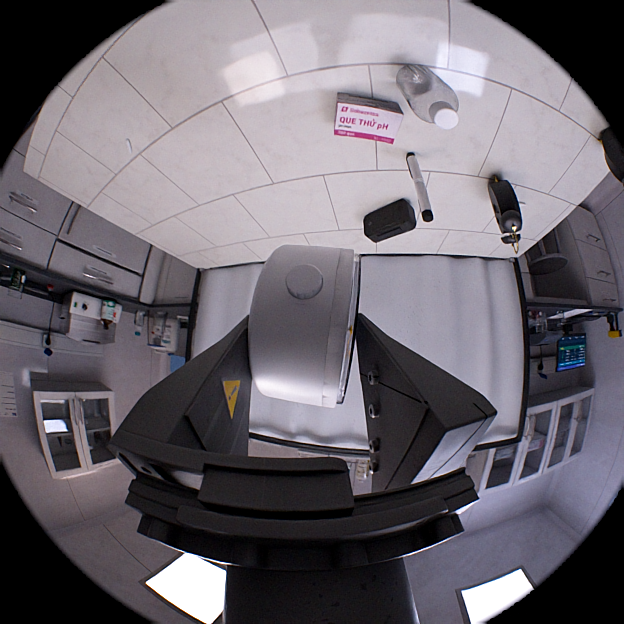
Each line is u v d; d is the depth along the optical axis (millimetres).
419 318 685
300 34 99
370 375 82
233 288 887
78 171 203
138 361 1457
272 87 186
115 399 1154
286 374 92
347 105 192
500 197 267
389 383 70
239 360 84
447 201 409
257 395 766
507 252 562
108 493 749
